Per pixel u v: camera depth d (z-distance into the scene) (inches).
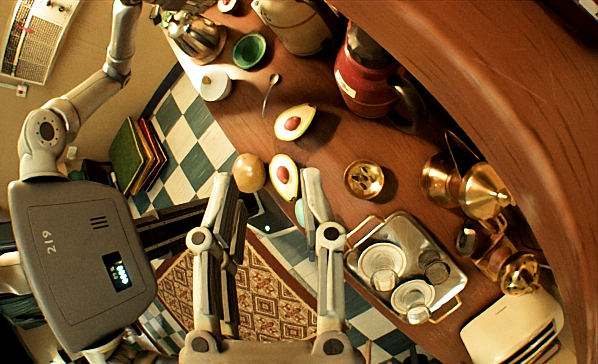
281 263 54.52
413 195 18.33
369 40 9.55
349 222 19.23
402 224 18.20
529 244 15.14
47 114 7.10
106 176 60.20
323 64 20.75
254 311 54.92
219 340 2.49
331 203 19.67
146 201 66.16
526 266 10.13
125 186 53.63
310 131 20.51
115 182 60.39
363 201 19.14
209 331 2.55
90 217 8.66
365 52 9.65
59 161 39.45
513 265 11.12
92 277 6.64
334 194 19.68
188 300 60.16
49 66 20.95
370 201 19.03
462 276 16.33
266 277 54.94
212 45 19.84
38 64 17.65
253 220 46.05
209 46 19.60
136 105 59.40
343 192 19.54
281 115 19.57
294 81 21.18
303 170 5.59
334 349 2.41
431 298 16.32
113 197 11.41
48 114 7.20
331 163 19.93
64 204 7.01
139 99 58.89
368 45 9.56
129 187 54.26
